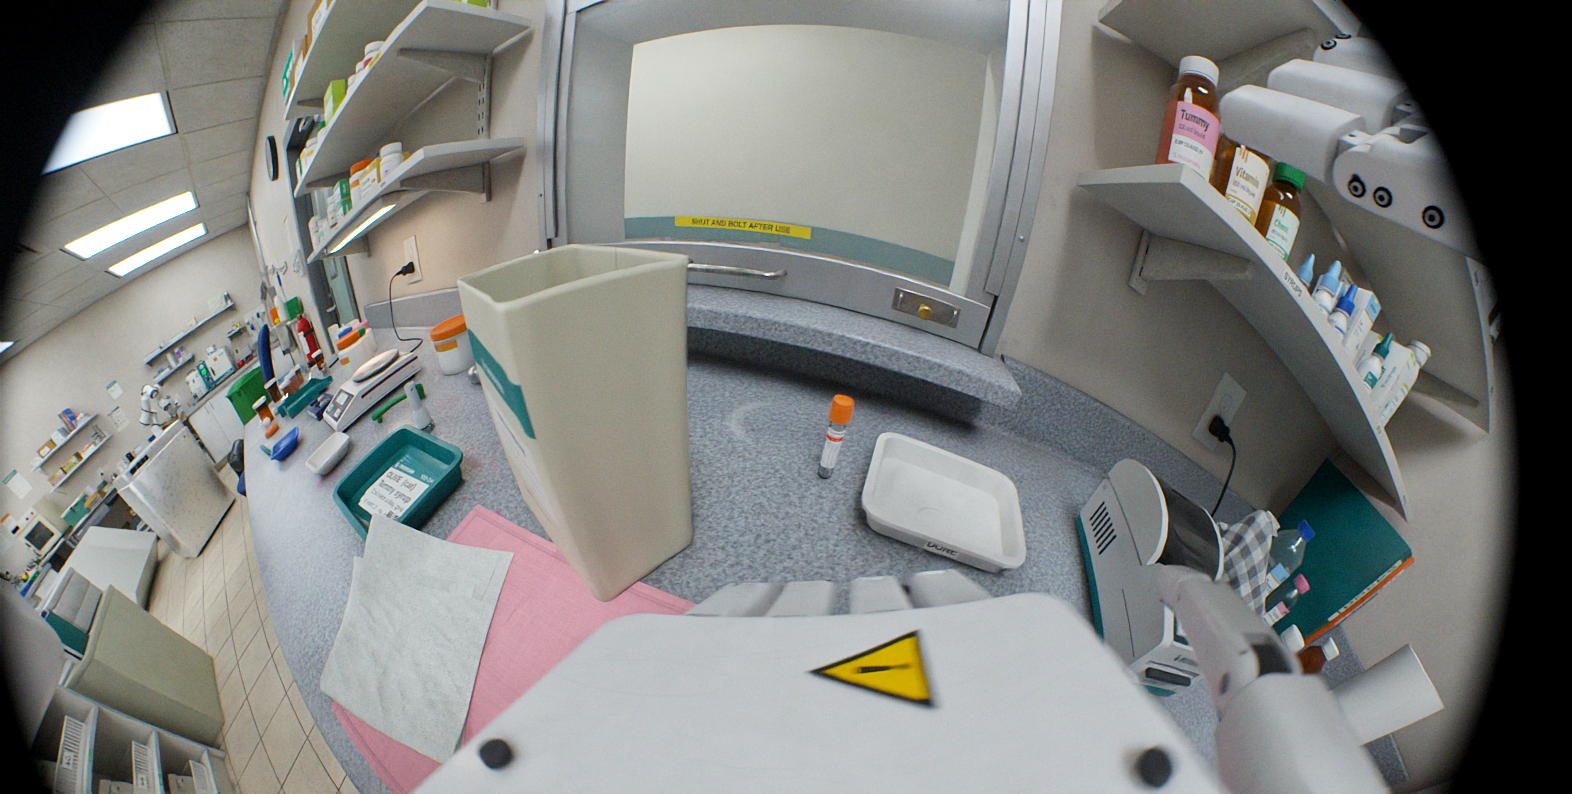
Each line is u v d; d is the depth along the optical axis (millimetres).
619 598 228
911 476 336
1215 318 166
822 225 1536
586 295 115
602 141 383
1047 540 288
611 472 173
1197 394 241
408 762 108
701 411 390
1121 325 269
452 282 560
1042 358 356
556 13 142
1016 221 246
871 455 358
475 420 360
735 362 481
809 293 399
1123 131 110
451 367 439
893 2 129
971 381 317
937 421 421
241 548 726
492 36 146
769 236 601
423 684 148
